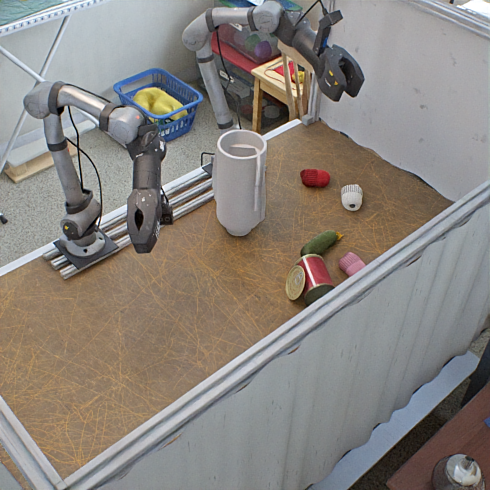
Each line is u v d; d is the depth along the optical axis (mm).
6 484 911
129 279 1870
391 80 2147
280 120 3785
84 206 1812
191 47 1907
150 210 1501
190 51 3923
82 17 3321
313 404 1190
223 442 1009
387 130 2243
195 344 1718
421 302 1289
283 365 1008
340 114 2374
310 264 1817
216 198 2011
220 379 966
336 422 1321
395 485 1357
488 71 1867
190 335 1738
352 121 2351
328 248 1985
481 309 1604
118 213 2067
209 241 1988
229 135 1869
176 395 1609
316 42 1715
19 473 1456
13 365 1653
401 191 2185
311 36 1762
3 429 892
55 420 1550
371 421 1471
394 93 2155
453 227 1236
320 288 1859
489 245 1420
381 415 1552
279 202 2125
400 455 2343
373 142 2325
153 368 1661
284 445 1176
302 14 1808
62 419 1552
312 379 1117
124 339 1722
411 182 2220
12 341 1705
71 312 1779
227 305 1815
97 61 3520
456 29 1889
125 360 1675
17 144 3450
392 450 2355
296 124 2442
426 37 1971
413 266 1147
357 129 2338
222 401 935
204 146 3586
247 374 973
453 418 1472
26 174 3344
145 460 874
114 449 877
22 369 1646
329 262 1944
